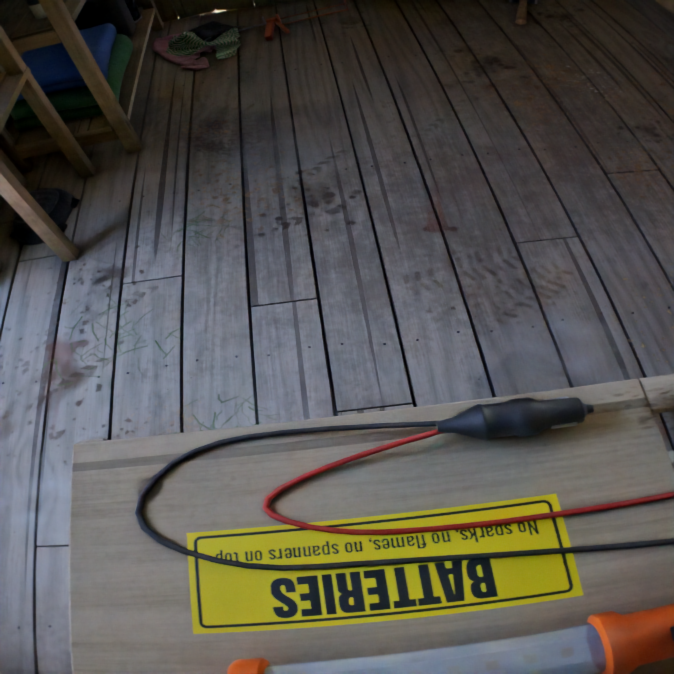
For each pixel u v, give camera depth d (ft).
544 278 4.120
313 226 4.630
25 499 3.664
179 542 1.144
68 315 4.440
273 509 1.162
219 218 4.801
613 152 4.739
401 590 1.047
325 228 4.604
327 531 1.115
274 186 4.928
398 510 1.132
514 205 4.522
